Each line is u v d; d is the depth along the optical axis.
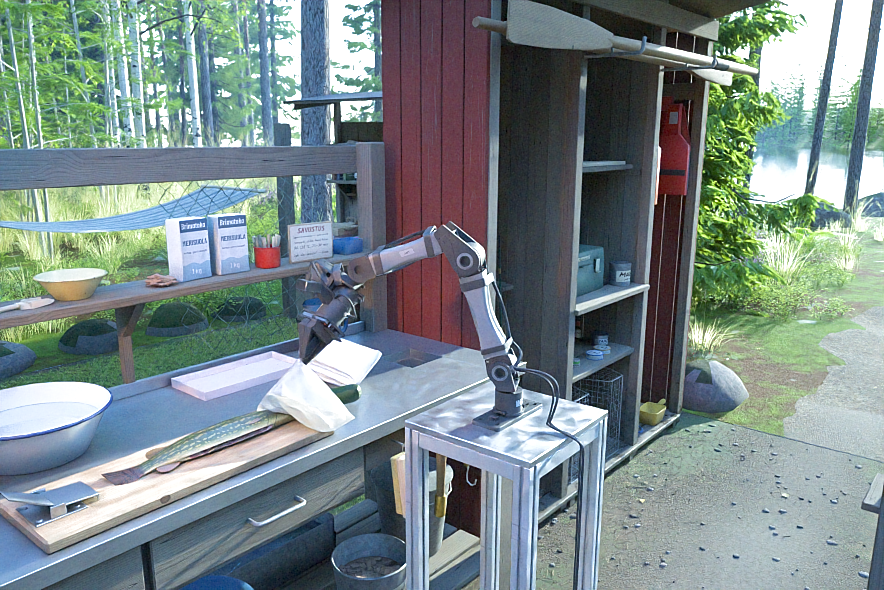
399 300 2.526
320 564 2.194
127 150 1.752
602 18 3.134
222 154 1.955
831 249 8.887
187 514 1.286
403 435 1.782
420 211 2.388
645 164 3.122
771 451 3.496
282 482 1.468
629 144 3.172
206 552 1.349
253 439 1.512
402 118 2.367
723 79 3.423
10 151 1.555
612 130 3.213
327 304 1.623
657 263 3.786
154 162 1.810
